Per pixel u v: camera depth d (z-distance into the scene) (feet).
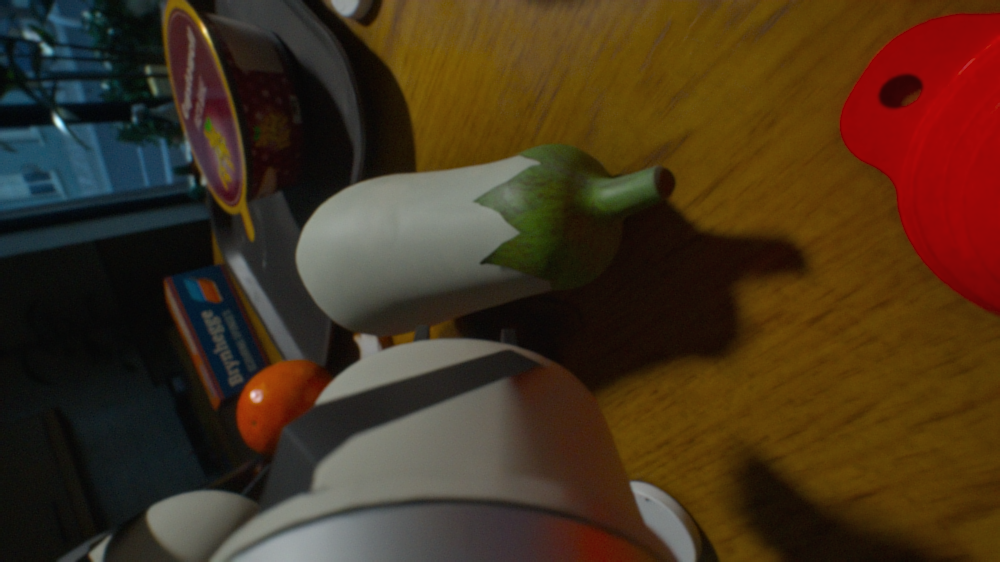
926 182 0.299
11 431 6.661
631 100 0.472
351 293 0.568
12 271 6.772
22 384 7.692
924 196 0.302
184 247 8.549
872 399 0.399
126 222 7.623
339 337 1.310
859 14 0.330
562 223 0.413
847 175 0.363
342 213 0.577
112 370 8.377
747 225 0.429
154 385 8.513
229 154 0.937
